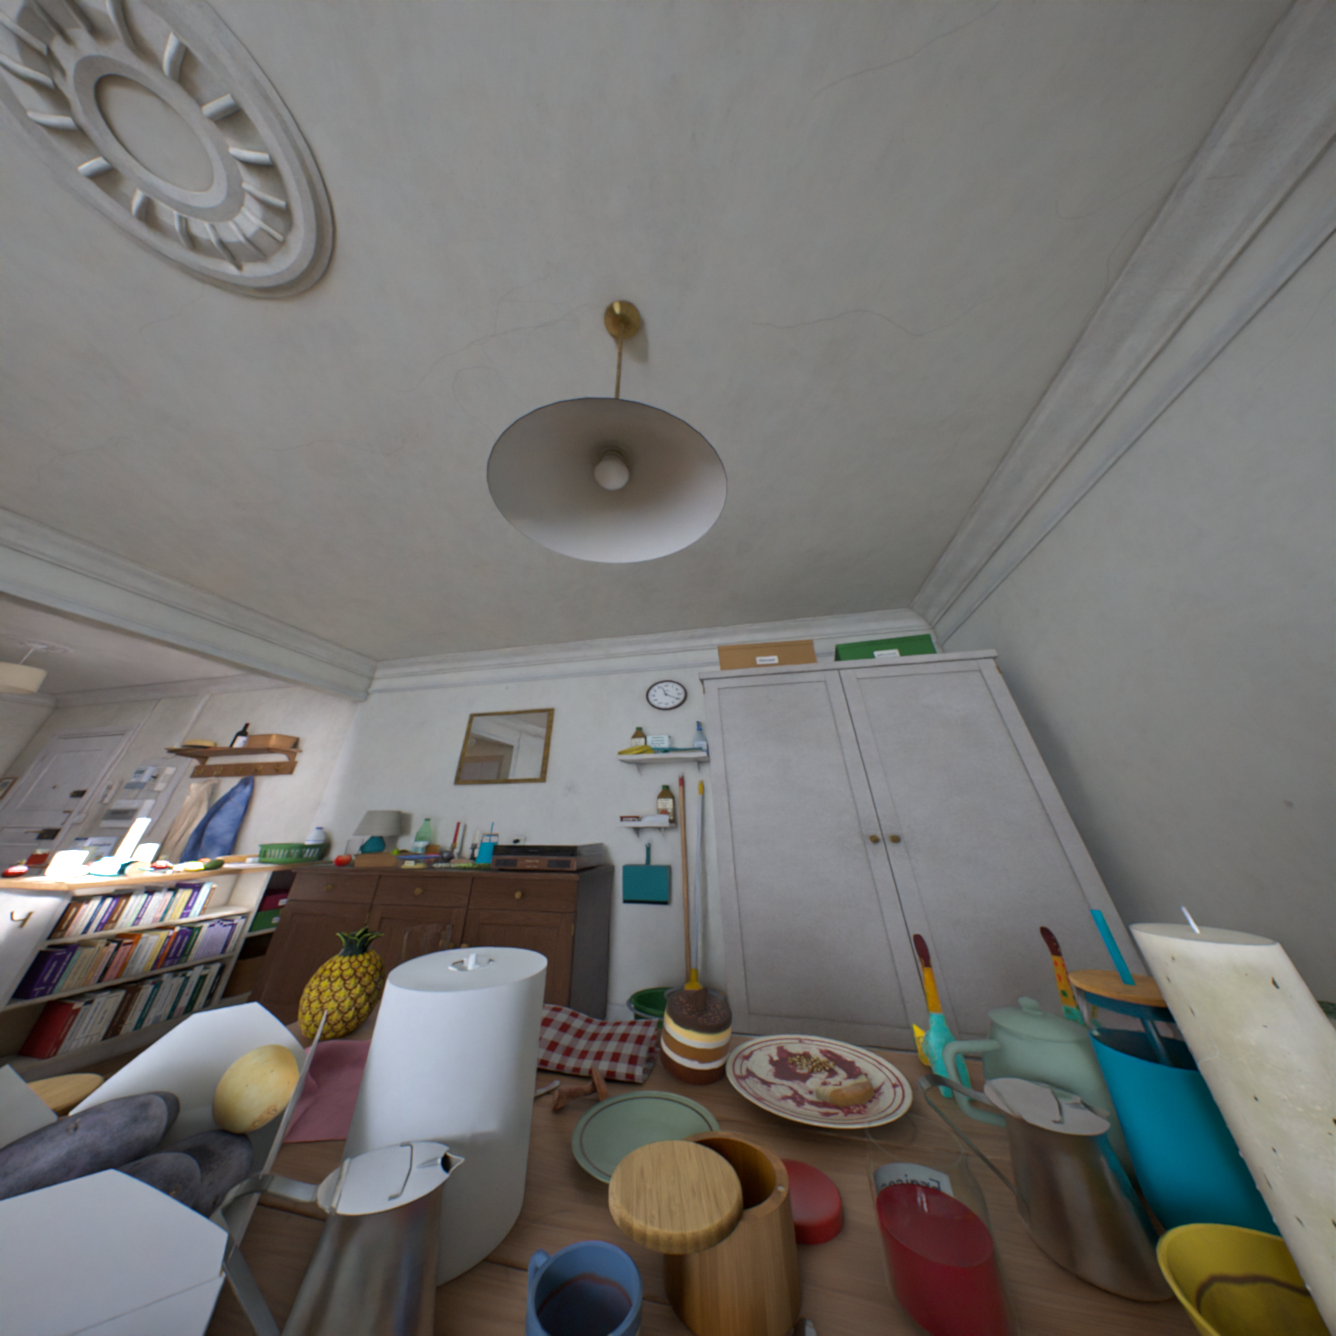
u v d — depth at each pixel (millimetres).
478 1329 264
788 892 1560
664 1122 436
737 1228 277
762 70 718
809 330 1097
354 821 2784
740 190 854
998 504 1651
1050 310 1055
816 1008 1382
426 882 2009
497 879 1940
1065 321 1078
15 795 3687
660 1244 260
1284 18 669
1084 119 769
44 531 1811
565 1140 421
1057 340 1121
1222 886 1086
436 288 1009
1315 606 834
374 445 1427
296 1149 410
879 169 827
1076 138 790
